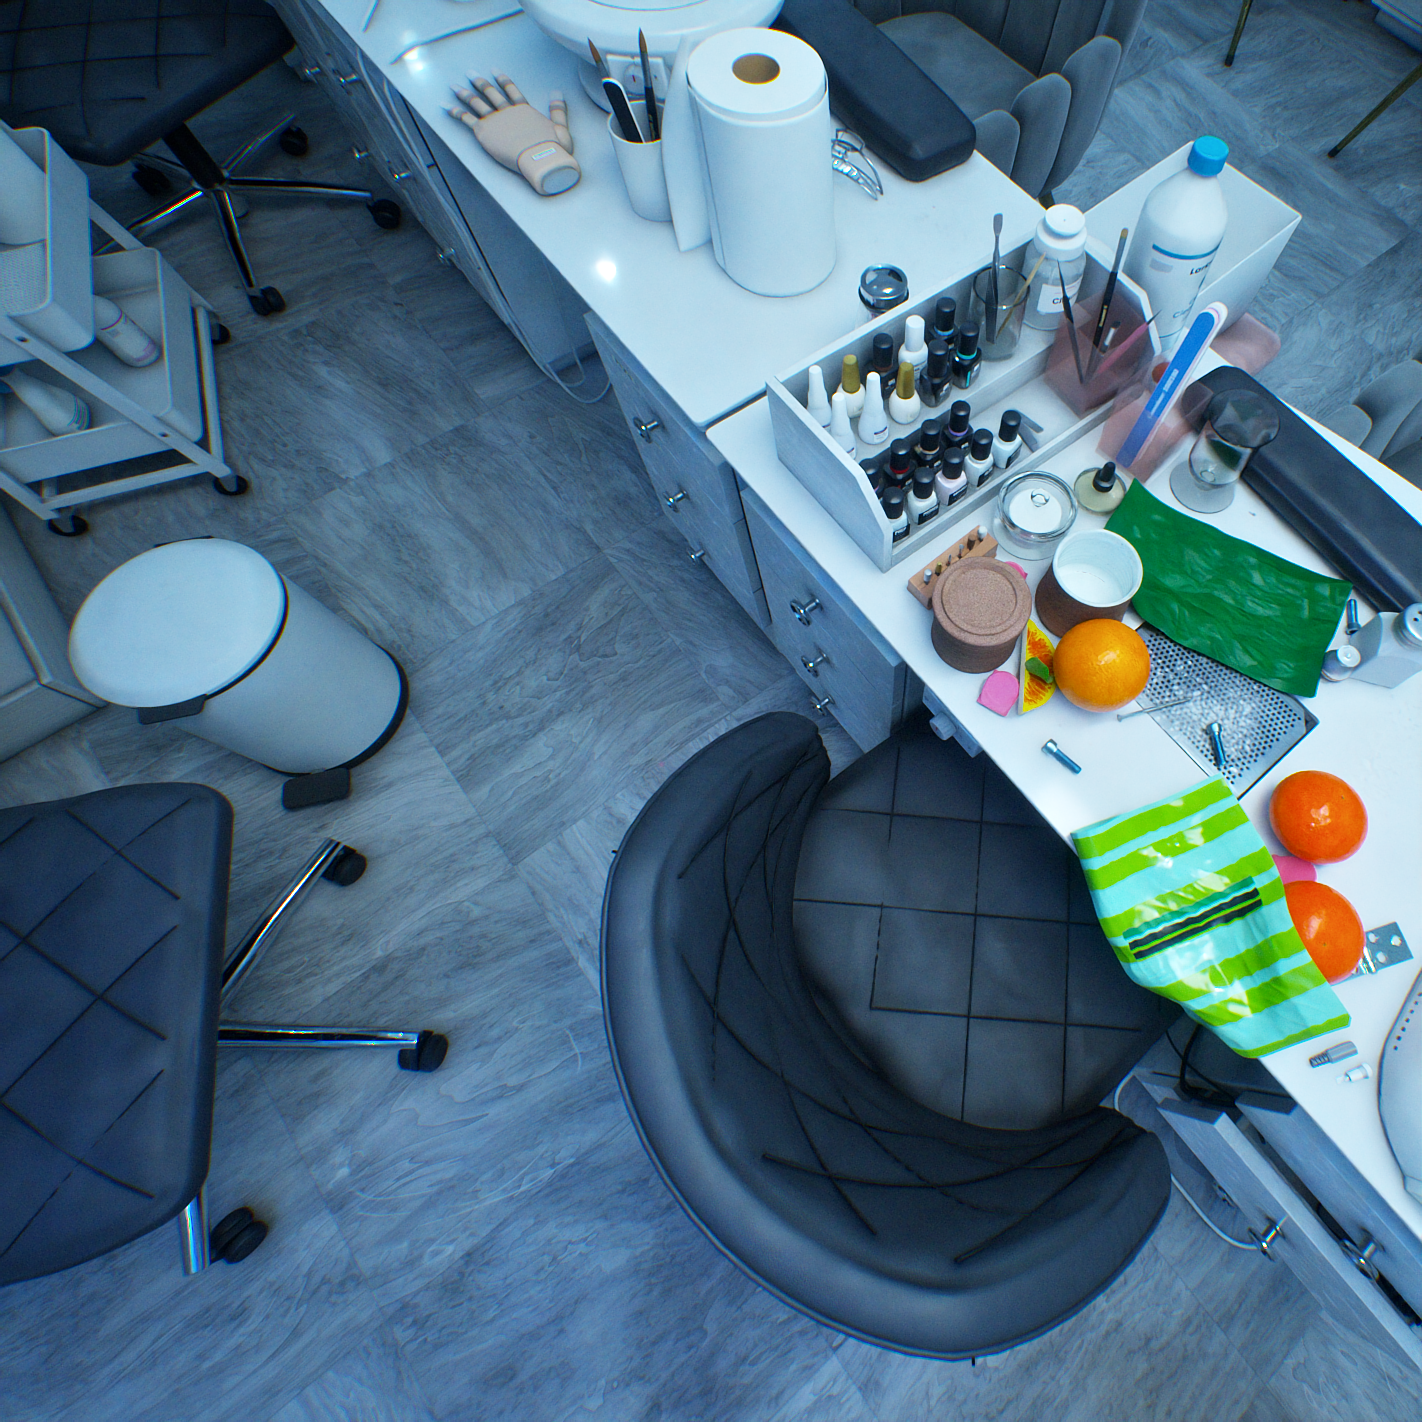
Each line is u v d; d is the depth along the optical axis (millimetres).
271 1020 1299
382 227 1955
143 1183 825
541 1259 1204
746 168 832
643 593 1640
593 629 1602
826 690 1299
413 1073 1284
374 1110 1261
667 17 949
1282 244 1286
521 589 1624
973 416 915
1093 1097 947
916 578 818
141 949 903
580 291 963
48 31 1516
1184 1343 1222
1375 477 942
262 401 1751
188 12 1568
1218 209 813
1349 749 805
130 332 1531
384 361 1816
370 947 1350
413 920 1371
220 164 1839
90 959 891
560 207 1013
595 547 1673
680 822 670
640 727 1531
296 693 1256
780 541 979
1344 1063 691
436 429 1756
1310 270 2152
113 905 912
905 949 973
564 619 1605
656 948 610
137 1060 861
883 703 1055
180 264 1880
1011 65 1651
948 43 1655
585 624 1605
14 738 1402
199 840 962
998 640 738
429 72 1093
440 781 1465
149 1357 1128
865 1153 682
